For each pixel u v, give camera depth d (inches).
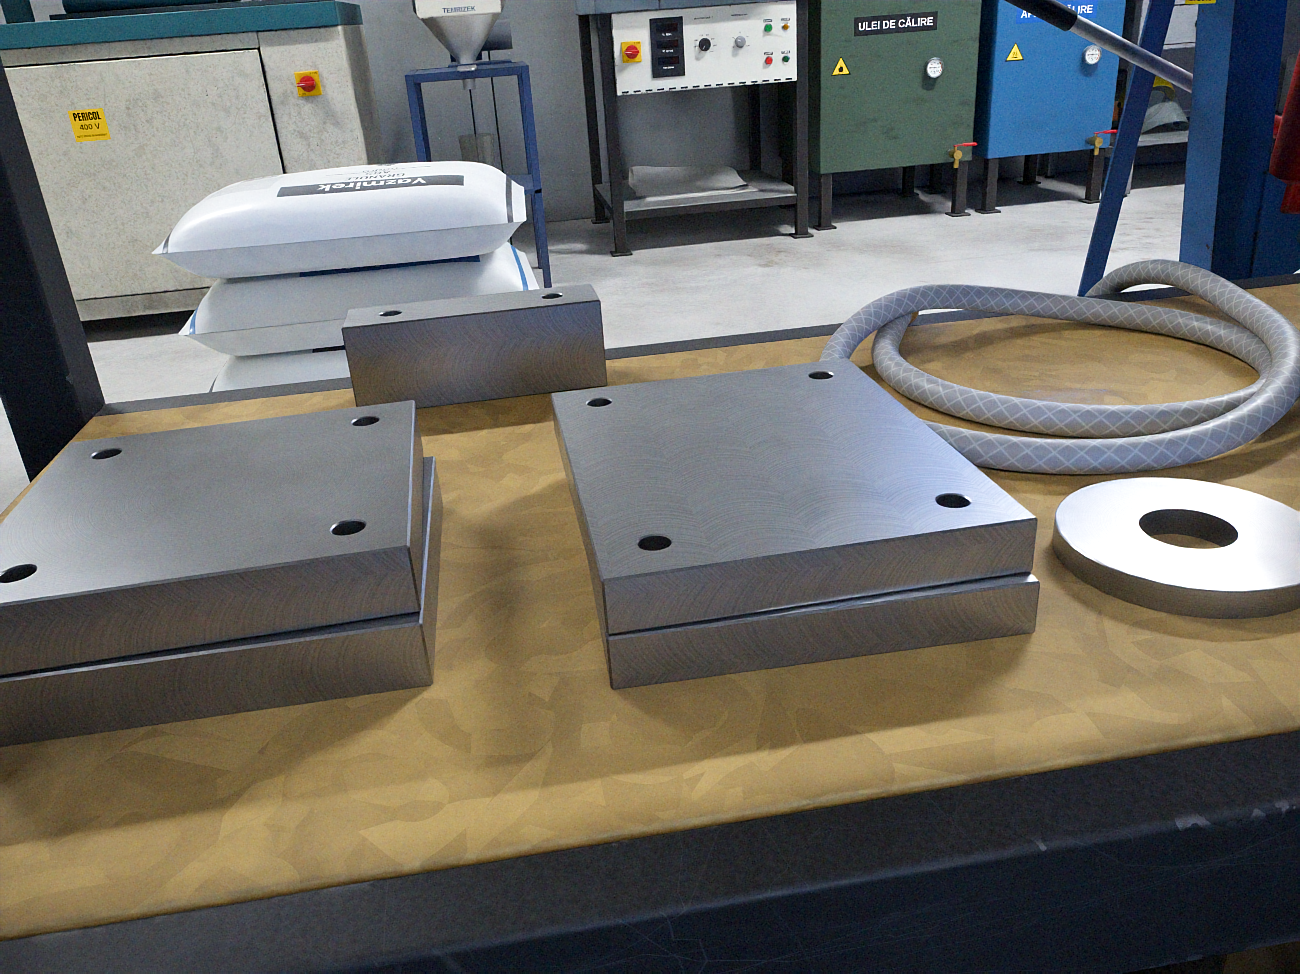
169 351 115.63
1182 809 11.68
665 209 143.77
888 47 142.68
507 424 24.08
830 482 15.95
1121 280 30.07
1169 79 56.01
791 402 19.22
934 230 146.37
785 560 14.03
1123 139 61.57
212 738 14.00
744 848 11.59
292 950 10.72
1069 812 11.75
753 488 15.94
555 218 171.89
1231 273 55.62
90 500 16.23
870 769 12.57
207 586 13.79
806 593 14.30
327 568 14.00
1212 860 11.82
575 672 14.83
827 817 11.94
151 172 113.80
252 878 11.62
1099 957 12.21
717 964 11.30
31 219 24.73
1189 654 14.24
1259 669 13.84
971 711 13.44
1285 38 178.09
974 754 12.69
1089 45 146.69
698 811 12.11
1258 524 16.45
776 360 27.02
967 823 11.71
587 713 13.95
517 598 16.83
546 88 163.52
